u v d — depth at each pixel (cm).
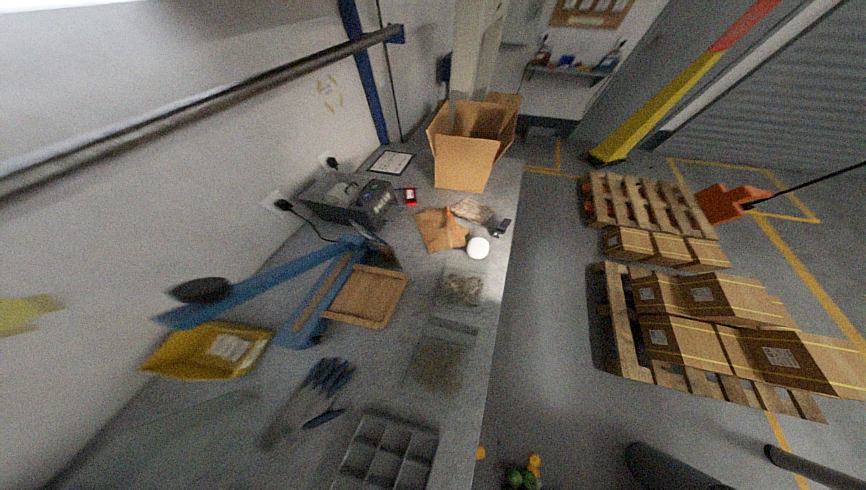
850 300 137.9
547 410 100.2
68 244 29.1
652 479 79.0
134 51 29.0
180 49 32.8
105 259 32.6
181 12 31.7
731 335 96.0
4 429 29.1
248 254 54.9
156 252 37.9
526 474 83.4
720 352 91.7
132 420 39.2
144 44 29.6
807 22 140.7
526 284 139.3
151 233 36.5
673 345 94.9
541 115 235.5
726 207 153.7
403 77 100.0
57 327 30.5
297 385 43.0
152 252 37.4
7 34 21.7
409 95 112.1
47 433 32.9
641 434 95.9
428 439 38.3
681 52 166.3
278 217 59.8
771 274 148.4
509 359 112.7
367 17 66.7
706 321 102.7
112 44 27.3
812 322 128.6
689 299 103.6
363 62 67.0
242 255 53.4
